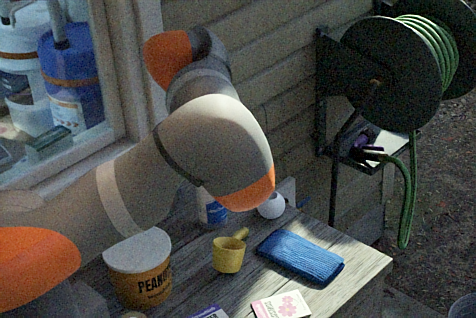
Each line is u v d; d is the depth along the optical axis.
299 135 2.378
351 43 2.206
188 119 1.170
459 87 2.310
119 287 1.645
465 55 2.244
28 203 1.277
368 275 1.721
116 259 1.625
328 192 2.654
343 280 1.712
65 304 1.385
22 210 1.253
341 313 1.661
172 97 1.373
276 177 2.370
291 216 1.915
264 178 1.219
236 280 1.732
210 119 1.159
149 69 1.530
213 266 1.736
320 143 2.453
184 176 1.196
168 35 1.532
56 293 1.376
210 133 1.160
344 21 2.329
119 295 1.667
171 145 1.174
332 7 2.262
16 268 1.186
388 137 2.552
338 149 2.338
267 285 1.712
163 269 1.640
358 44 2.189
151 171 1.190
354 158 2.459
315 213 2.652
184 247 1.840
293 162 2.413
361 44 2.181
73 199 1.218
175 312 1.660
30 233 1.197
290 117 2.304
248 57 2.053
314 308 1.645
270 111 2.222
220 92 1.344
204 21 1.868
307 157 2.462
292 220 1.902
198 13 1.845
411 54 2.071
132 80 1.780
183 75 1.389
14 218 1.222
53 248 1.201
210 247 1.834
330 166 2.596
